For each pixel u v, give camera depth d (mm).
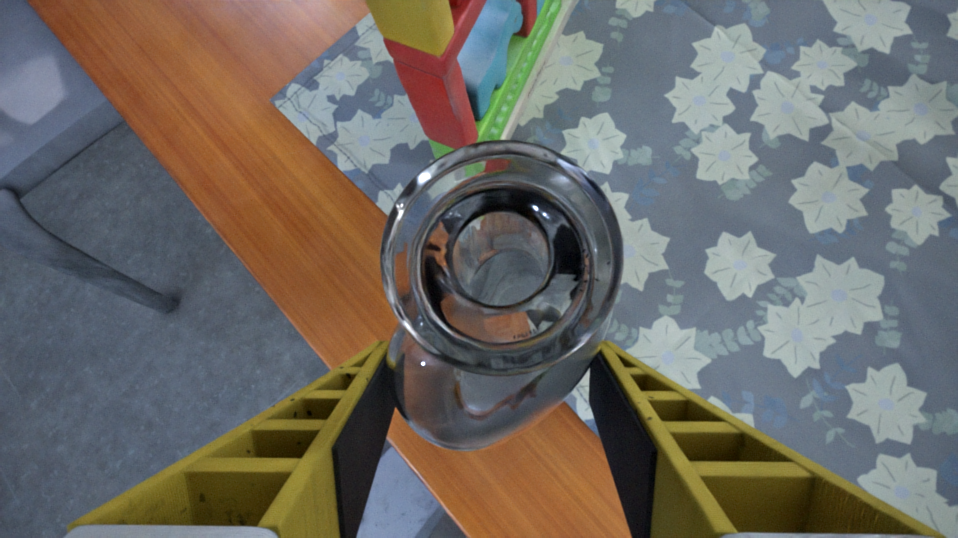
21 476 1040
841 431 226
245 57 300
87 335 1093
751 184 254
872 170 249
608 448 114
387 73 288
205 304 1082
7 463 1049
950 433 222
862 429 225
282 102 290
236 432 88
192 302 1086
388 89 285
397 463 961
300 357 1037
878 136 252
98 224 1149
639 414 94
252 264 272
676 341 241
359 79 289
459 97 179
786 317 239
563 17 272
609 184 261
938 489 218
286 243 272
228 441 86
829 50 265
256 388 1032
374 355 125
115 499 70
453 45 155
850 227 245
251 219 277
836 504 72
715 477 75
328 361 256
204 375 1049
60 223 1159
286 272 269
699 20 276
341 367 118
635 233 254
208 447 84
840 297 238
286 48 299
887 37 264
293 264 269
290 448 91
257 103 293
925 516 216
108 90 305
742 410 232
